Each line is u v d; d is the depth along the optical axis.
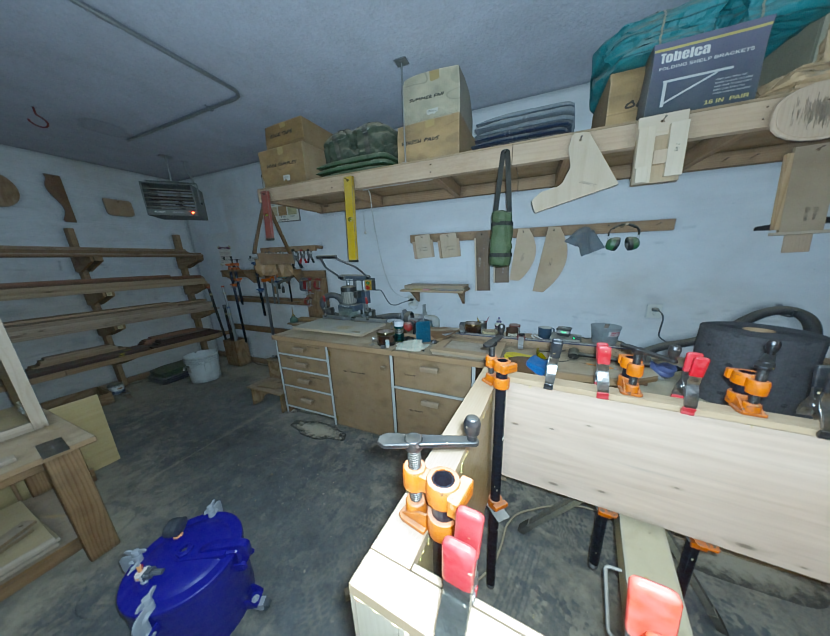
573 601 0.952
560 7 1.025
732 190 1.366
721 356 1.054
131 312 2.498
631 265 1.607
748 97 0.892
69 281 2.246
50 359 2.197
